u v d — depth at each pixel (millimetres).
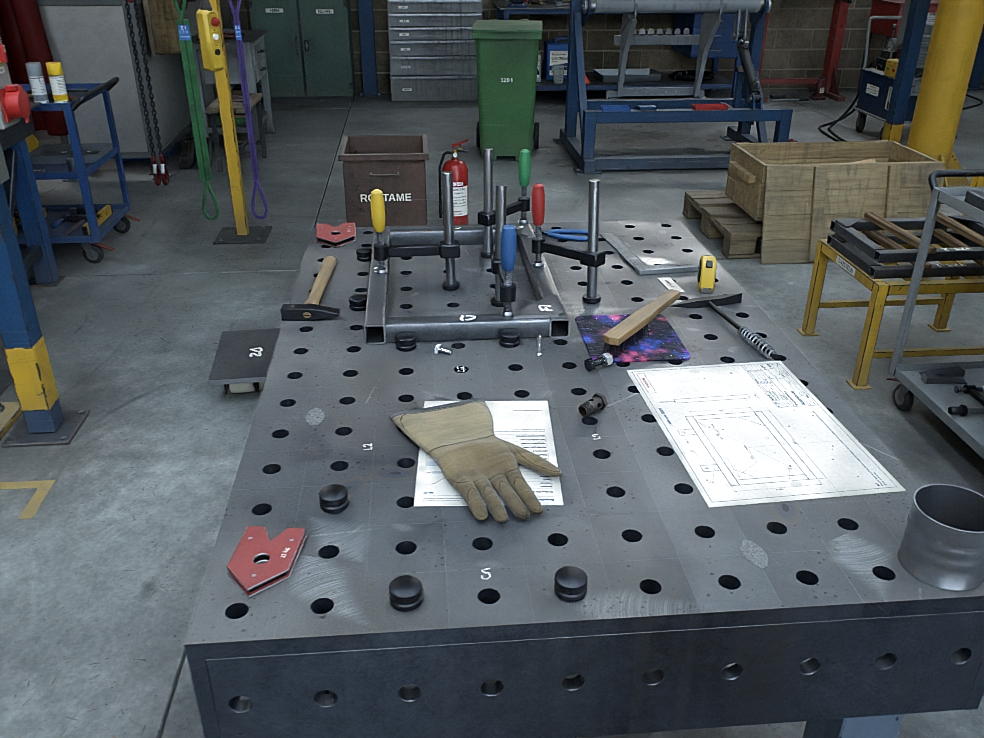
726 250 4575
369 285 1836
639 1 6149
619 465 1302
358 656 1007
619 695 1076
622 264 2068
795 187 4413
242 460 1309
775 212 4433
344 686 1027
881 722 1227
